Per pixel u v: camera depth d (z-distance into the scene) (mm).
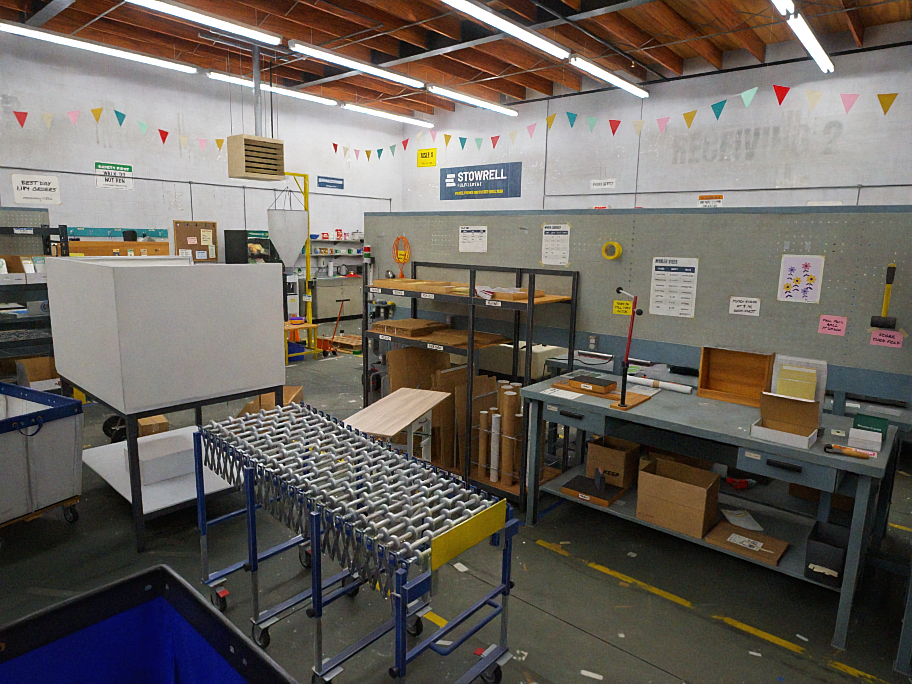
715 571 3199
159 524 3575
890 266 2818
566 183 10966
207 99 10005
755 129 8800
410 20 7248
